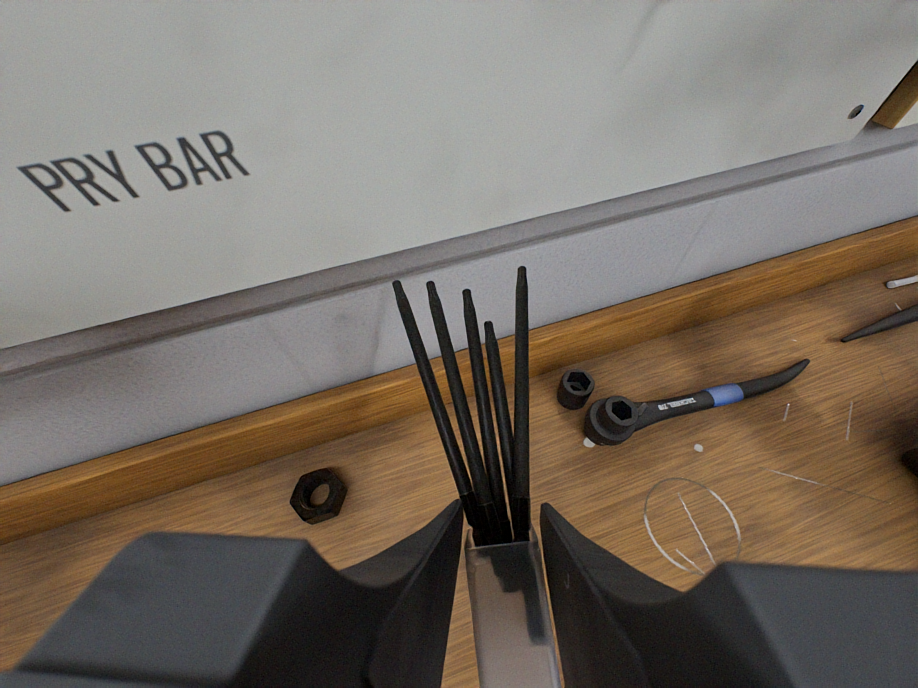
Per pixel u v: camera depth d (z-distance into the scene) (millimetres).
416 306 311
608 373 448
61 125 139
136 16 124
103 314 205
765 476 370
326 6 136
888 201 426
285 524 364
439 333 157
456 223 232
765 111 240
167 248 187
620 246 335
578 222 294
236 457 374
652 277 393
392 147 183
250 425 342
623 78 193
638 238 334
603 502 362
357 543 351
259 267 212
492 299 336
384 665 55
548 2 157
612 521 352
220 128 155
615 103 203
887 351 448
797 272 453
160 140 152
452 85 170
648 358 458
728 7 182
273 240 202
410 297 300
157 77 137
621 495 365
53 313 195
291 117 160
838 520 344
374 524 360
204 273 204
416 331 160
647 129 222
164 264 193
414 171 197
